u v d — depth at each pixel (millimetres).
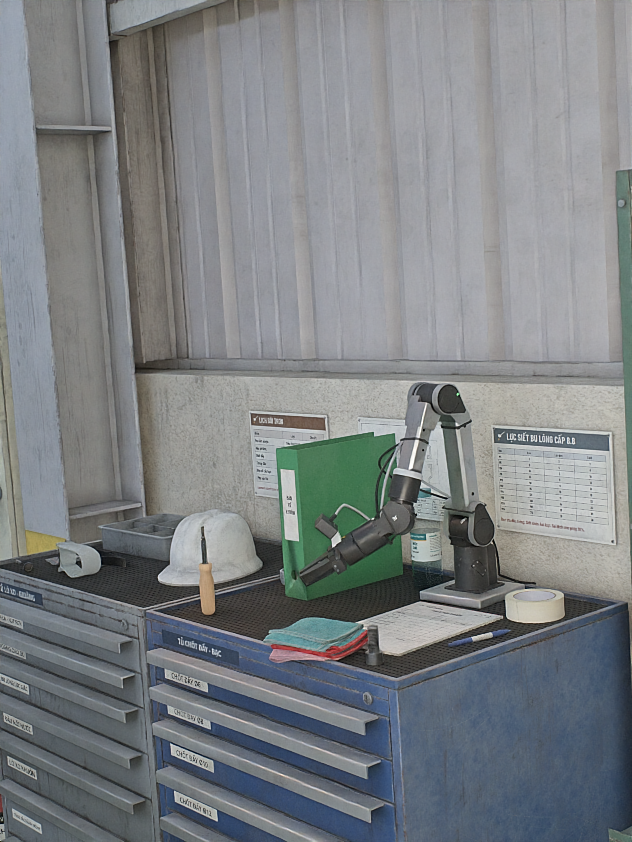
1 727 3281
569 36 2676
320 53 3263
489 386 2737
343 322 3314
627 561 2518
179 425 3642
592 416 2541
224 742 2513
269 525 3379
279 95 3400
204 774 2587
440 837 2198
